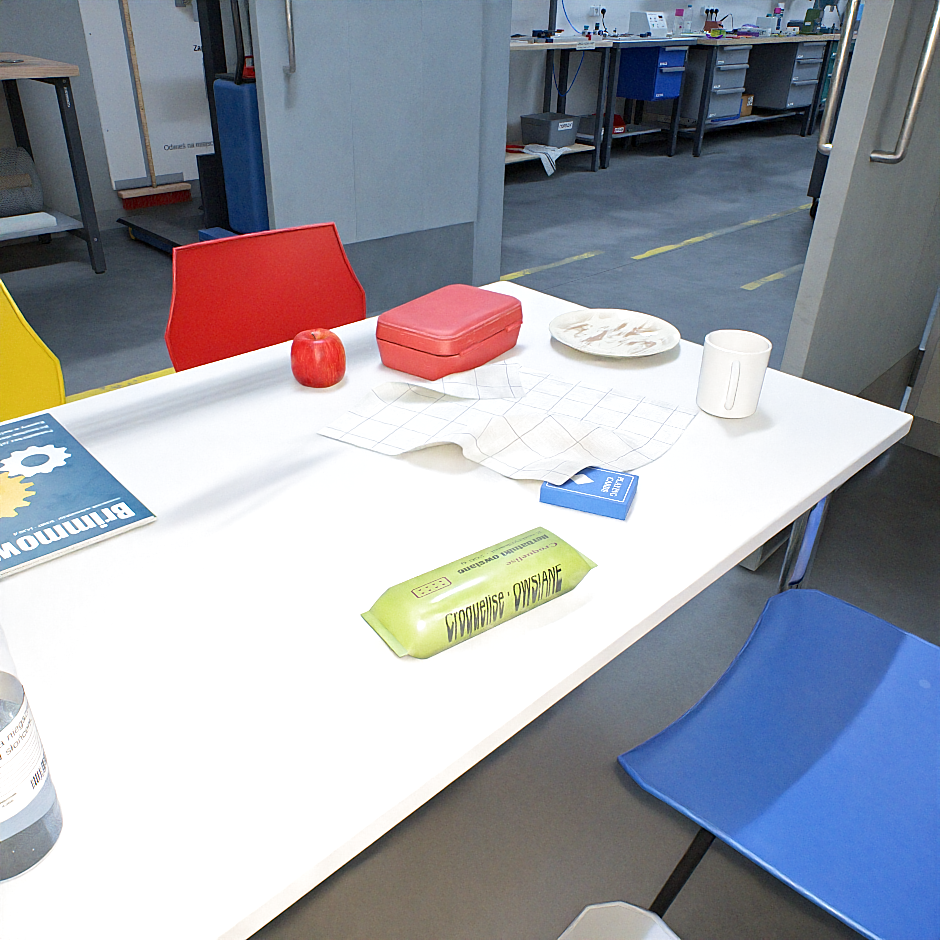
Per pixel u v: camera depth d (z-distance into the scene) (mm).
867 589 1980
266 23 2720
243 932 497
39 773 494
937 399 2512
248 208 3498
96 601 733
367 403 1075
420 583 684
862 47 1466
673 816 1424
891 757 977
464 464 957
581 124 6651
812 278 1669
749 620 1872
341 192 3144
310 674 662
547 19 6250
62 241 4368
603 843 1376
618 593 760
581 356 1245
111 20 4212
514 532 841
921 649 1102
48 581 755
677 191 5818
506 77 3511
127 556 791
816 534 1172
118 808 552
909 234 1983
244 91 3244
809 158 7105
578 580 745
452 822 1403
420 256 3504
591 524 857
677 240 4685
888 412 1104
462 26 3193
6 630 698
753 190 5909
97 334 3257
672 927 1256
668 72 6553
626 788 1472
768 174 6439
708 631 1837
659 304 3729
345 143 3074
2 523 814
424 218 3440
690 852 968
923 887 827
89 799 557
